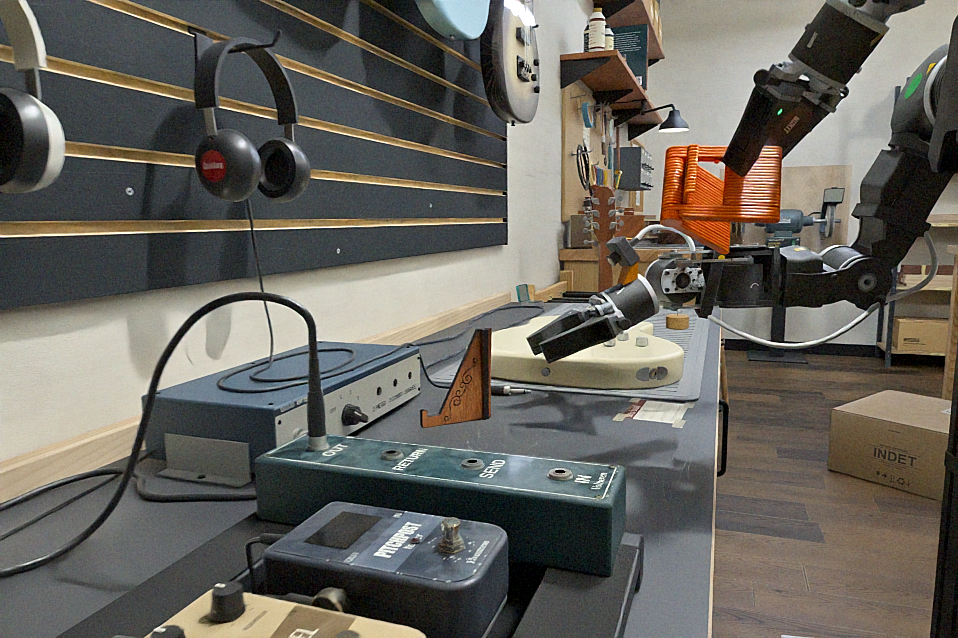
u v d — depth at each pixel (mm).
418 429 796
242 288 927
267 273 946
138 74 727
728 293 834
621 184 3899
